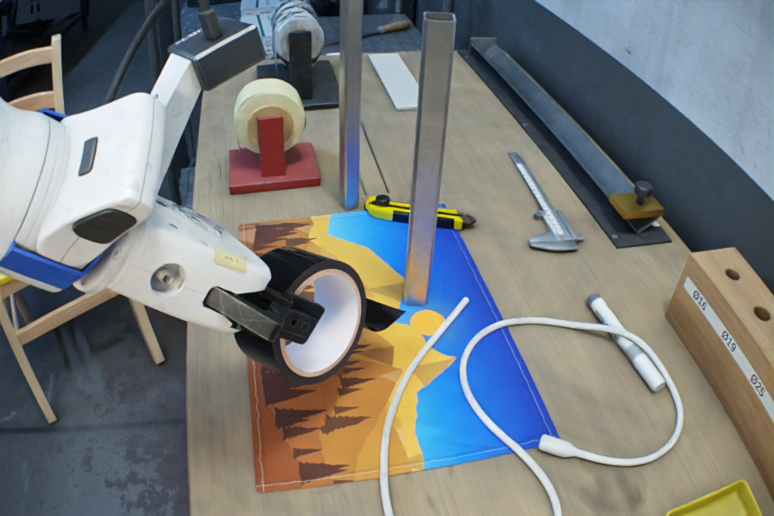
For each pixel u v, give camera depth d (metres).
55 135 0.268
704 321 0.576
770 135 0.582
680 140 0.762
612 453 0.510
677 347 0.612
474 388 0.564
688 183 0.760
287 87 0.768
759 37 0.556
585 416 0.542
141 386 1.587
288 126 0.764
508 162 0.883
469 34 1.497
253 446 0.503
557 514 0.457
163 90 0.320
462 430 0.527
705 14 0.647
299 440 0.511
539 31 1.123
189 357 0.575
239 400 0.540
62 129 0.278
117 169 0.256
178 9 1.607
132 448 1.431
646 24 0.784
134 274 0.311
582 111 1.017
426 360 0.588
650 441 0.520
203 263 0.335
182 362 1.665
